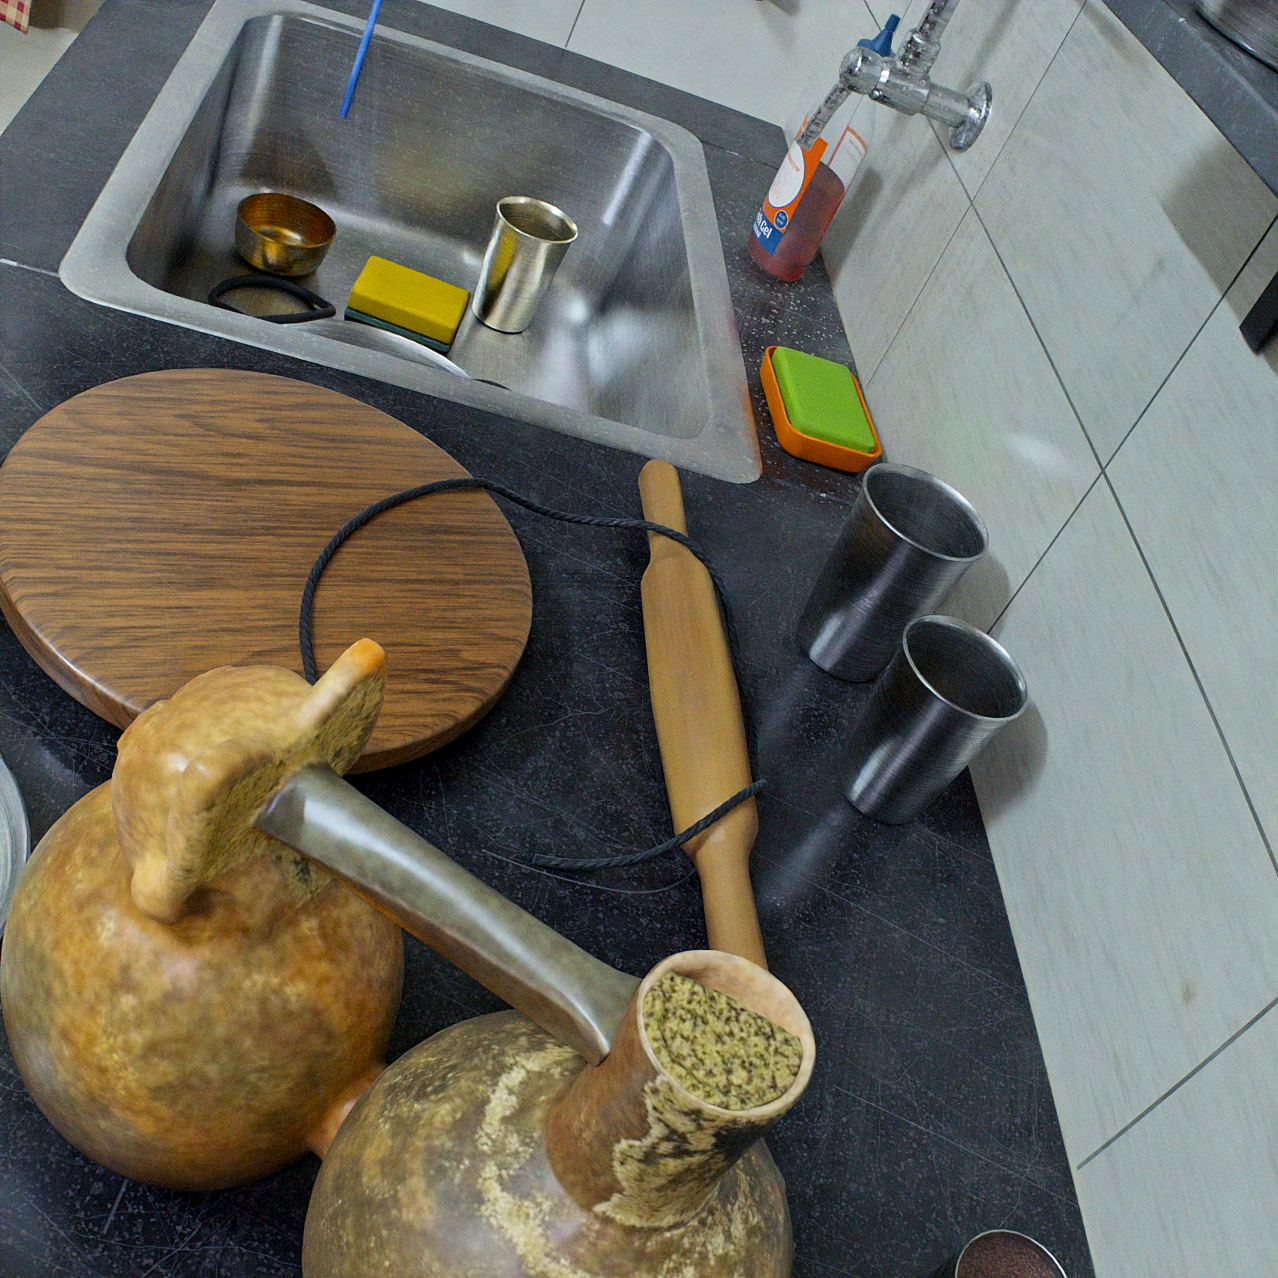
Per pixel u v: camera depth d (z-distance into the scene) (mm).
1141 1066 576
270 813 349
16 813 504
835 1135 563
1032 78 885
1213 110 469
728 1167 326
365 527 656
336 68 1170
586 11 1279
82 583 563
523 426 827
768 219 1088
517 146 1234
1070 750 686
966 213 937
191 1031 360
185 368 744
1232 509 609
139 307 763
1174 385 671
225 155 1187
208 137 1072
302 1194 460
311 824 347
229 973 365
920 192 1018
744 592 797
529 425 830
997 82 934
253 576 605
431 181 1248
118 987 359
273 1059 371
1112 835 638
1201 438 642
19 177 811
